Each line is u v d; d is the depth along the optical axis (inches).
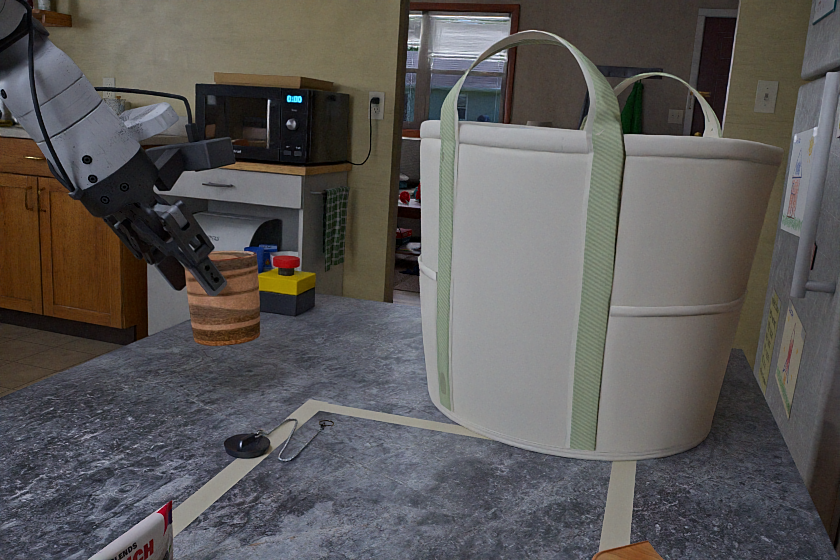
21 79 24.51
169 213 26.82
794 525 23.51
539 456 27.38
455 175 27.03
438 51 276.50
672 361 26.49
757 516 23.95
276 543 20.77
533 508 23.61
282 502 22.97
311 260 120.28
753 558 21.50
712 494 25.26
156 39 136.65
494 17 267.76
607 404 26.59
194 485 23.63
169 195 127.57
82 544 20.05
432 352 30.37
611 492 24.96
